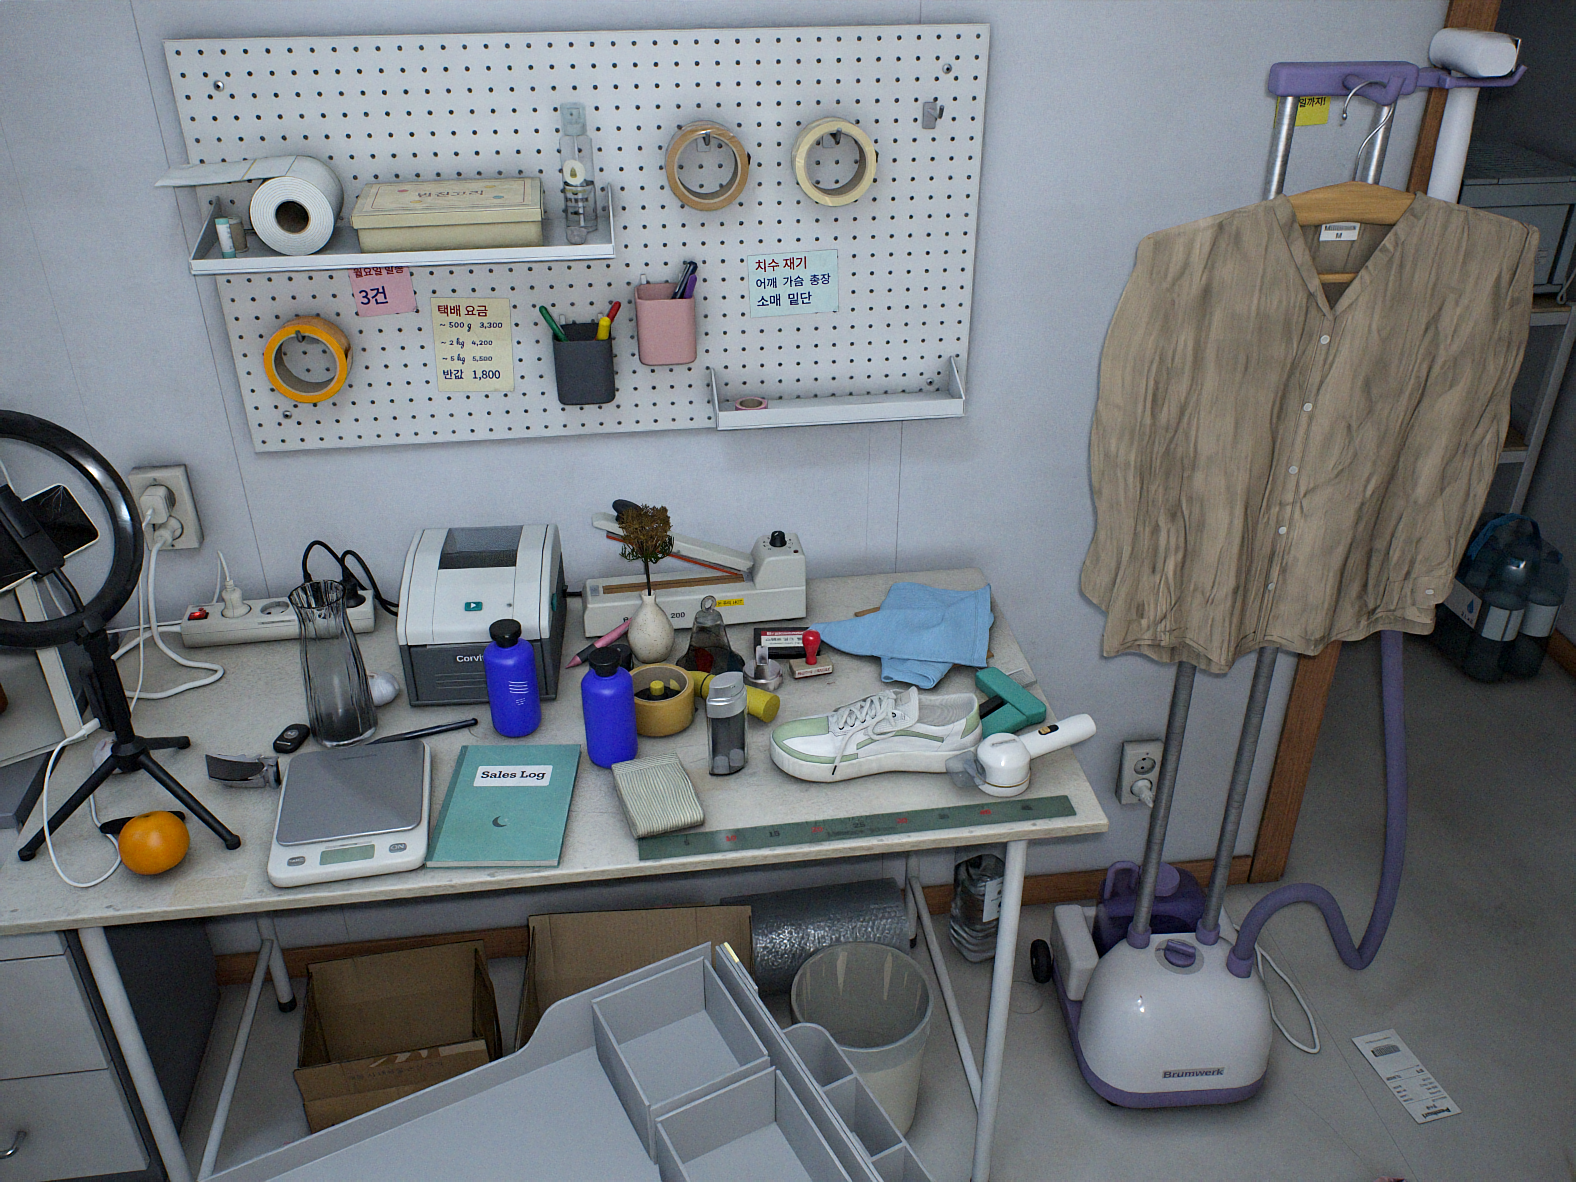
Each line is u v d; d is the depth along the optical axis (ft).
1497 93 10.706
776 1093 3.025
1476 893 8.257
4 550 4.581
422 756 5.346
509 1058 3.161
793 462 6.459
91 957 4.971
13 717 5.683
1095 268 6.168
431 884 4.857
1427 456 5.307
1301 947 7.871
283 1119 6.847
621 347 5.981
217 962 7.511
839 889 7.919
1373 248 4.902
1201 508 5.384
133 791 5.295
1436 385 5.153
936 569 6.879
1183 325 4.944
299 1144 2.964
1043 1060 7.171
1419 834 8.720
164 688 5.898
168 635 6.264
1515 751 9.471
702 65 5.426
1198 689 7.520
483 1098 3.152
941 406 6.035
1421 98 5.972
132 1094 6.172
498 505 6.361
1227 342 4.987
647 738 5.594
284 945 7.554
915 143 5.702
